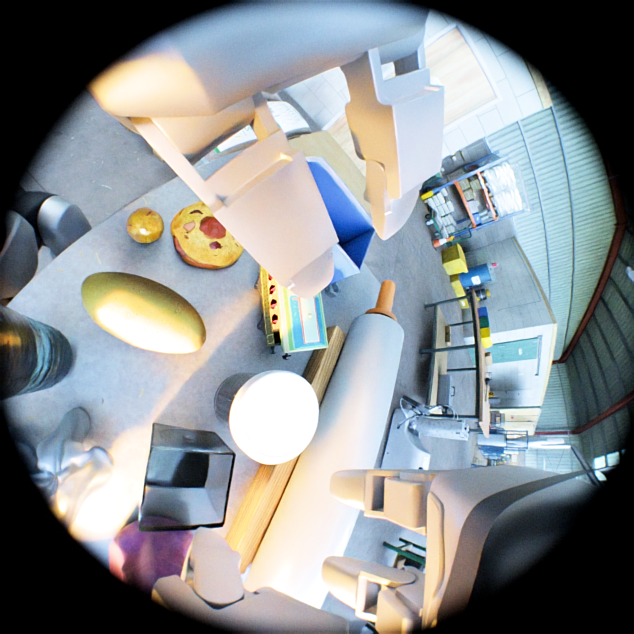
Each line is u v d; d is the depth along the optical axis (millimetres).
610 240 3996
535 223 5429
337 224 404
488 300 5516
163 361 196
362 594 55
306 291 98
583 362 7032
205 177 265
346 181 1399
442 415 1974
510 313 4718
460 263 4910
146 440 163
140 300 149
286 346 220
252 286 294
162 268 211
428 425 1664
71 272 139
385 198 77
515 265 5388
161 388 188
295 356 322
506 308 4883
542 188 4477
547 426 7981
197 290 238
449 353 3929
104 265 164
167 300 169
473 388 5662
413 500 63
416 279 3245
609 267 4483
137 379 173
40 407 99
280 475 224
